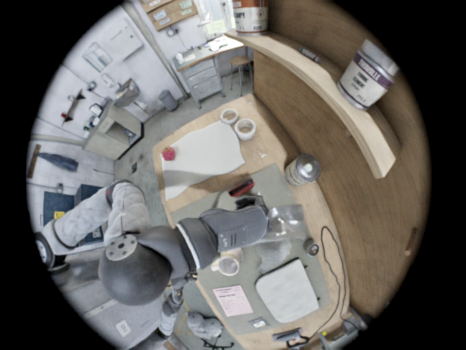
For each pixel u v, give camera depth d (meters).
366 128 0.089
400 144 0.067
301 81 0.241
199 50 0.987
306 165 0.334
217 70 1.160
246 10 0.108
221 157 0.514
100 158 1.559
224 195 0.475
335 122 0.214
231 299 0.368
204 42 1.041
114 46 0.442
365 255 0.189
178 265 0.088
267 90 0.433
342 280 0.283
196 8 0.483
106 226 1.266
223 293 0.380
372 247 0.162
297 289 0.316
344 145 0.217
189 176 0.524
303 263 0.355
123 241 0.064
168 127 1.735
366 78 0.053
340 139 0.223
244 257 0.408
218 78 1.287
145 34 0.501
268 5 0.101
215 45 0.959
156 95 1.549
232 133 0.528
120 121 1.251
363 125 0.091
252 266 0.394
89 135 0.985
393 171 0.095
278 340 0.231
